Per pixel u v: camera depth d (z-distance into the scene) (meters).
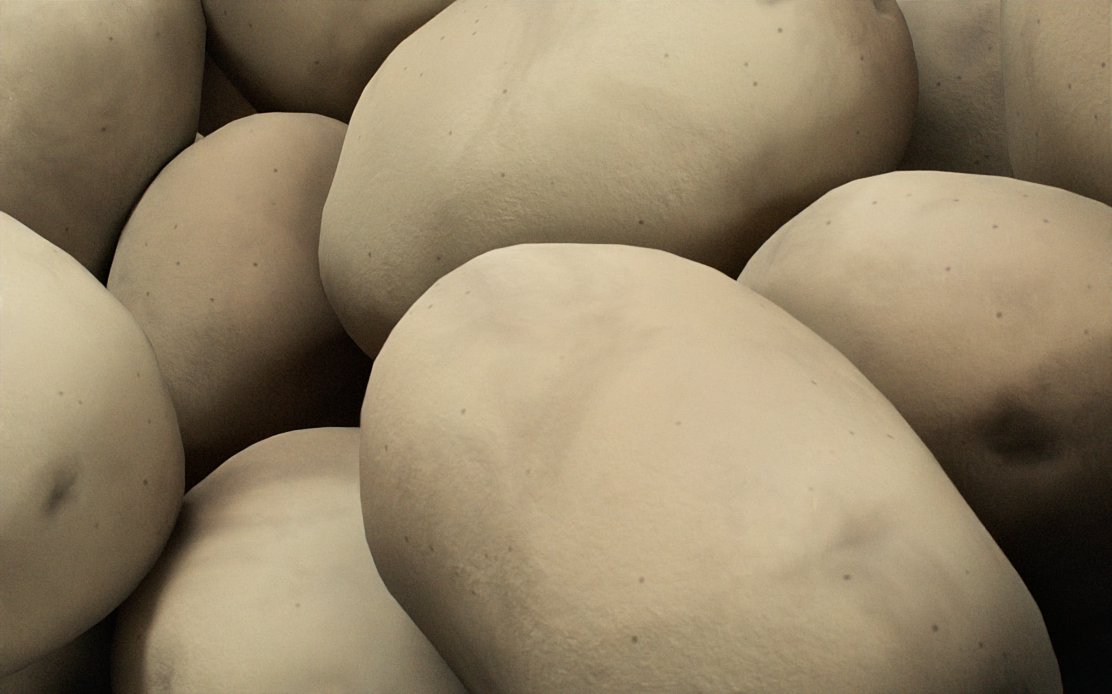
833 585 0.248
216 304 0.374
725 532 0.251
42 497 0.302
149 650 0.312
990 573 0.255
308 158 0.383
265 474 0.332
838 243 0.296
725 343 0.269
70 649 0.354
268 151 0.382
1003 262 0.289
